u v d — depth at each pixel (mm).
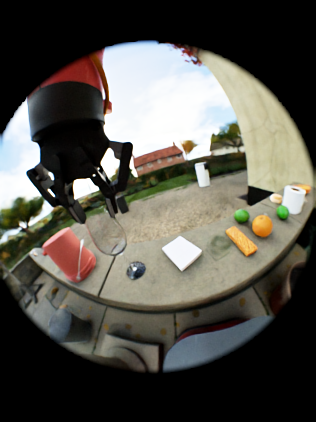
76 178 71
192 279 161
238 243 169
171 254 243
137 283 194
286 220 96
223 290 102
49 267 291
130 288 182
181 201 1832
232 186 1561
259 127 264
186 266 196
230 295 271
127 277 219
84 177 75
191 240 284
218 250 199
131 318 326
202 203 1413
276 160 257
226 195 1319
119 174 88
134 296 157
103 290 180
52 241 173
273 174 340
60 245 192
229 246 189
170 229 1099
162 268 223
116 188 102
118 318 323
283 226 97
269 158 326
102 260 316
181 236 322
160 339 168
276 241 93
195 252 216
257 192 616
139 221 1627
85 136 51
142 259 278
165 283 176
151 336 193
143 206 2419
